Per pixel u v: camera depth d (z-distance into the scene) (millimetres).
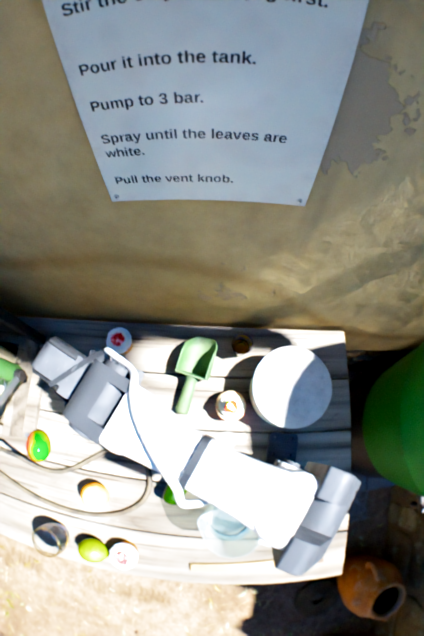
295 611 862
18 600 856
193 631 839
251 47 150
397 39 117
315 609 836
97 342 705
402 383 558
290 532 160
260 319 683
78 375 294
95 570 992
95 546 463
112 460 587
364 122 202
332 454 572
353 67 154
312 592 886
